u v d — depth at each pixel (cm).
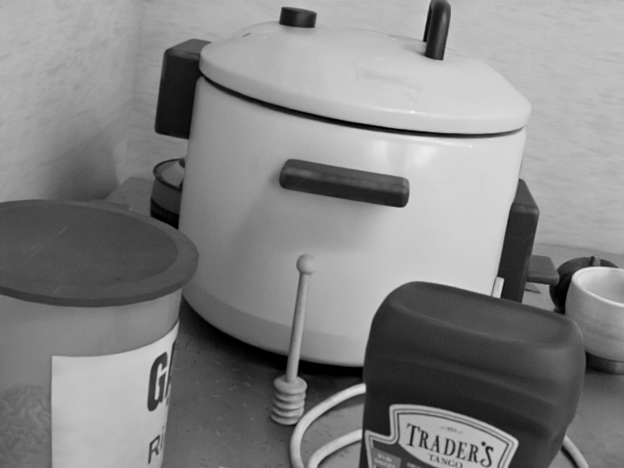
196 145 57.8
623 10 97.1
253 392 51.3
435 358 29.7
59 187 69.9
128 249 37.7
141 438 35.3
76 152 73.4
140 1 87.0
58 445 32.2
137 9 86.4
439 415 29.9
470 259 59.0
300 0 91.4
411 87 55.7
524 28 95.5
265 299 53.8
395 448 30.5
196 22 89.8
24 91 59.6
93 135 77.8
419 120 54.3
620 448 53.5
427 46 60.9
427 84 56.7
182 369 51.8
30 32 59.3
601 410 58.6
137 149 89.9
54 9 63.4
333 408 51.8
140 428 35.2
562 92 96.8
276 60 55.5
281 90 53.2
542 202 97.6
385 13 93.0
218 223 55.2
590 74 97.1
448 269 57.4
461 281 58.7
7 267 32.2
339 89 53.7
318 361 54.5
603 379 63.8
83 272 34.0
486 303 33.3
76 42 69.6
